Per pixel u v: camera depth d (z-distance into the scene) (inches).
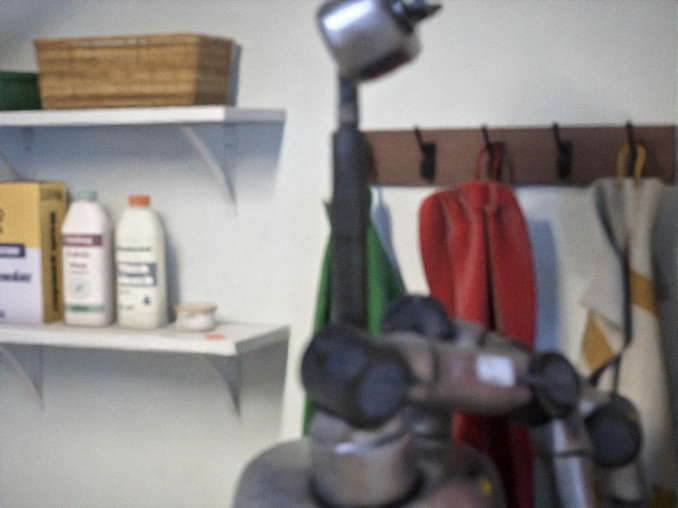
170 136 102.05
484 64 91.76
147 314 97.95
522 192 91.45
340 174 72.45
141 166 103.29
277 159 98.62
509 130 90.70
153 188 103.03
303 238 98.31
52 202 102.21
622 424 77.57
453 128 92.28
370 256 91.83
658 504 84.41
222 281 101.30
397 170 94.16
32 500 110.07
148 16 101.94
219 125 100.30
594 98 88.96
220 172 98.38
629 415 77.61
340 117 72.51
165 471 104.72
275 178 98.81
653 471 84.23
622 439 77.72
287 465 72.00
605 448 78.01
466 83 92.39
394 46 69.74
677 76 86.71
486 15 91.42
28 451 109.82
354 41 69.65
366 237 73.13
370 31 69.37
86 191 99.72
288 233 98.76
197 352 96.28
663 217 87.81
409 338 68.26
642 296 84.36
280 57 97.83
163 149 102.39
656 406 84.20
